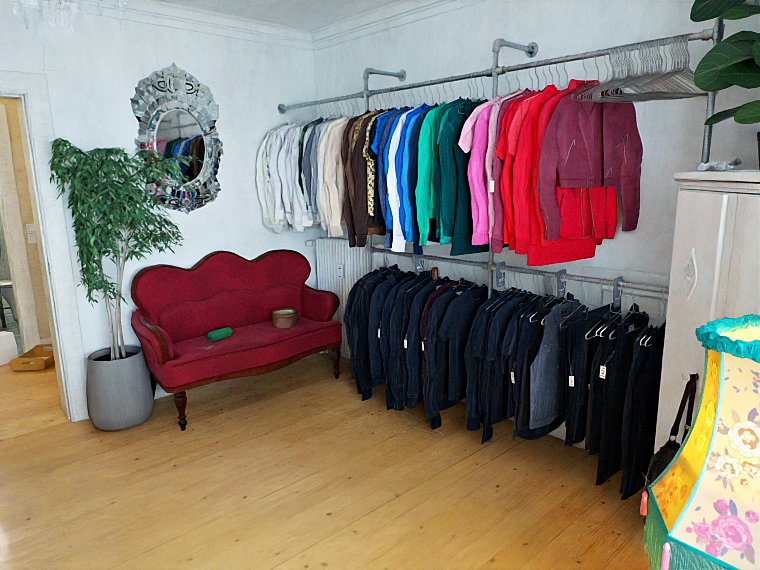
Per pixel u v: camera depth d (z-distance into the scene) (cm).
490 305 291.1
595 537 239.5
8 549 238.2
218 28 391.4
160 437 337.6
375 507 263.5
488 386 293.7
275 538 242.4
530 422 272.1
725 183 174.9
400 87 335.2
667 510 118.5
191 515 259.8
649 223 272.3
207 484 285.5
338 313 453.9
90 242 308.4
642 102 266.2
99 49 341.9
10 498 276.0
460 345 313.9
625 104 254.7
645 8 258.8
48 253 338.3
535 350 274.8
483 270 353.2
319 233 477.3
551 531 243.9
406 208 313.8
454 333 306.7
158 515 260.2
